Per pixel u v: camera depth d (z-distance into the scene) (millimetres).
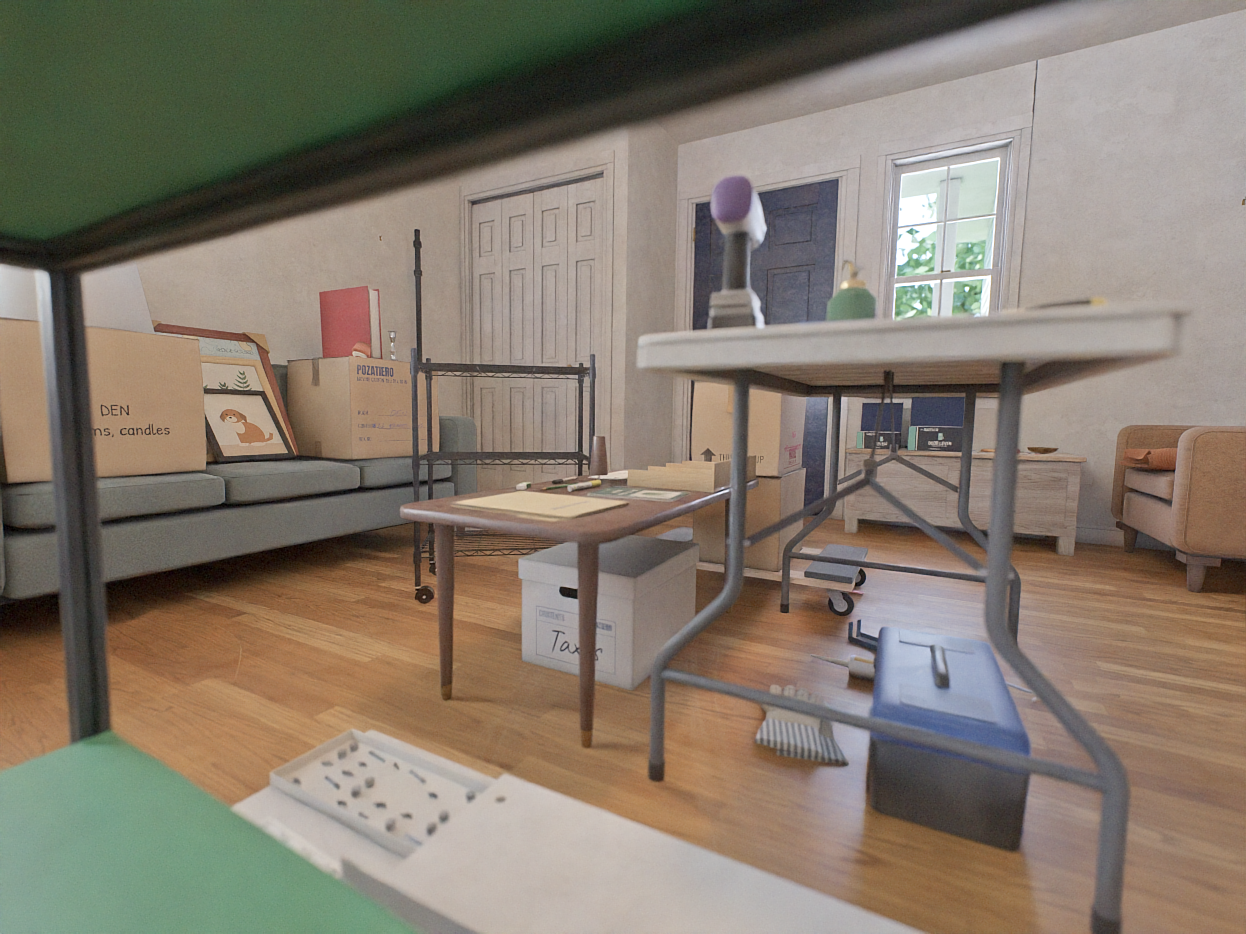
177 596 1942
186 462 1821
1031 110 2984
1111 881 698
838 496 931
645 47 273
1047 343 606
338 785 952
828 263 3495
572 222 3527
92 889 485
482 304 3925
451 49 294
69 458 674
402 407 2538
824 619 1796
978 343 635
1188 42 2698
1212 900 772
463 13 268
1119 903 700
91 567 697
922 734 790
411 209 3565
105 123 378
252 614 1777
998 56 2931
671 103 288
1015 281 3047
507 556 2531
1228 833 897
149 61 310
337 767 1012
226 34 286
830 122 3438
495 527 1062
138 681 1337
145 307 1806
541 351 3705
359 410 2365
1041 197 2987
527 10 265
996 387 1535
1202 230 2714
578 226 3521
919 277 3319
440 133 350
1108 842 698
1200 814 938
